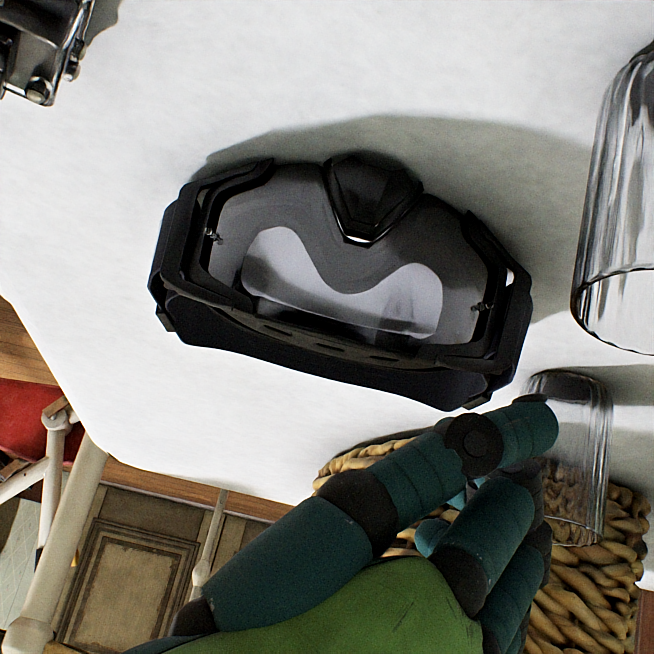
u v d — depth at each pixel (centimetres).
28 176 53.7
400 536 71.8
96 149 49.4
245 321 45.0
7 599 390.1
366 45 38.2
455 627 21.2
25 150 51.2
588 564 72.9
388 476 22.9
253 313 42.8
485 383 51.0
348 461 82.7
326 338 41.8
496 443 24.0
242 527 412.9
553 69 36.9
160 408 87.8
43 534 212.7
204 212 47.2
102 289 66.0
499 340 46.3
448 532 23.3
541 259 49.4
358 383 59.8
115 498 415.2
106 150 49.3
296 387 75.0
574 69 36.6
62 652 106.9
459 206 46.6
